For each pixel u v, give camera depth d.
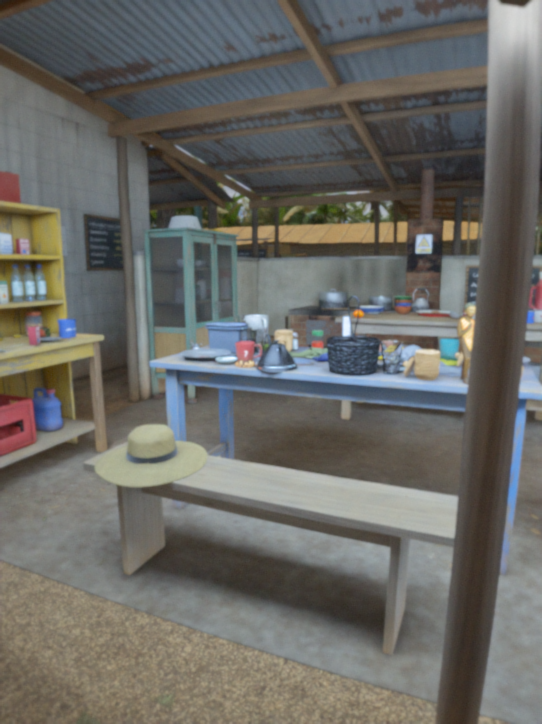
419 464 2.839
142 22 2.634
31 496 2.439
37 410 2.911
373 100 3.577
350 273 5.943
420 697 1.241
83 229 5.211
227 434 2.731
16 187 2.898
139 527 1.830
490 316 0.875
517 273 0.843
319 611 1.594
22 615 1.564
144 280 4.226
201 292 4.580
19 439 2.616
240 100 3.370
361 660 1.377
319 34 2.721
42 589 1.705
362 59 3.001
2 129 4.183
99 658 1.389
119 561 1.883
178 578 1.778
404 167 5.119
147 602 1.641
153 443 1.681
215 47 2.904
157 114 3.981
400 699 1.241
